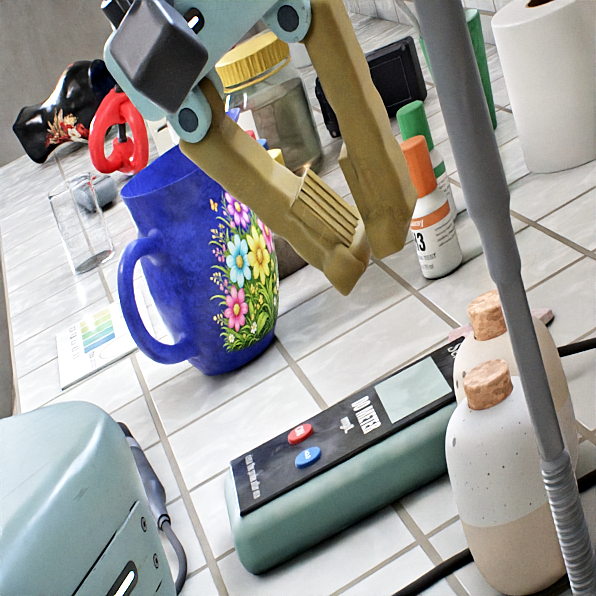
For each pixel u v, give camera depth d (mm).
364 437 743
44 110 2070
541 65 1075
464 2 1614
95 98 2025
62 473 519
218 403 975
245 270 991
